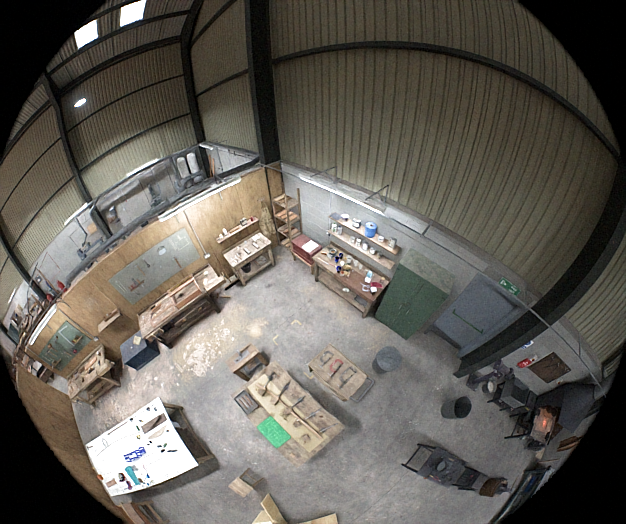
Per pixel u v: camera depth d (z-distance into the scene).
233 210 4.038
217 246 4.187
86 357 2.055
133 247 2.641
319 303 4.390
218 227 3.965
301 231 5.152
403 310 3.188
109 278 2.396
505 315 2.121
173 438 1.631
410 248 2.939
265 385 2.471
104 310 2.436
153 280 3.233
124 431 1.354
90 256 2.034
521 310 1.720
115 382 2.383
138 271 2.881
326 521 1.017
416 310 2.936
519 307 1.807
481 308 2.493
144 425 1.571
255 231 4.833
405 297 2.993
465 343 3.062
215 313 4.198
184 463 1.355
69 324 1.660
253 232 4.801
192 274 3.935
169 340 3.406
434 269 2.617
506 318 2.062
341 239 3.846
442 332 3.468
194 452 1.778
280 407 2.272
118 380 2.541
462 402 2.283
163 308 3.287
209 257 4.157
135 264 2.778
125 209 6.176
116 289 2.573
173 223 3.119
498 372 2.024
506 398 1.802
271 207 4.811
